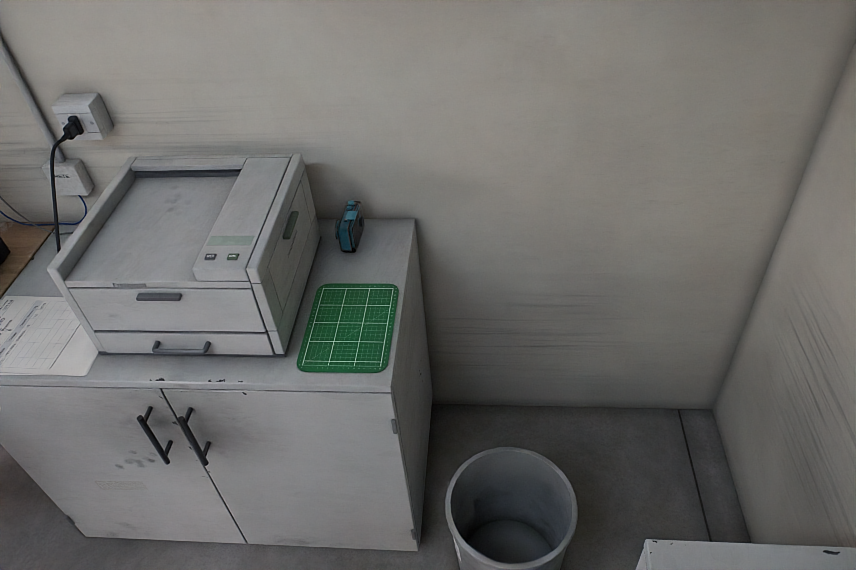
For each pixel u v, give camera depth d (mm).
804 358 1390
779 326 1511
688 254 1570
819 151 1327
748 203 1457
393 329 1293
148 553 1764
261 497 1518
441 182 1481
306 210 1387
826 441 1297
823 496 1309
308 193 1401
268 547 1753
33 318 1386
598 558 1671
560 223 1535
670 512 1747
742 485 1733
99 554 1771
